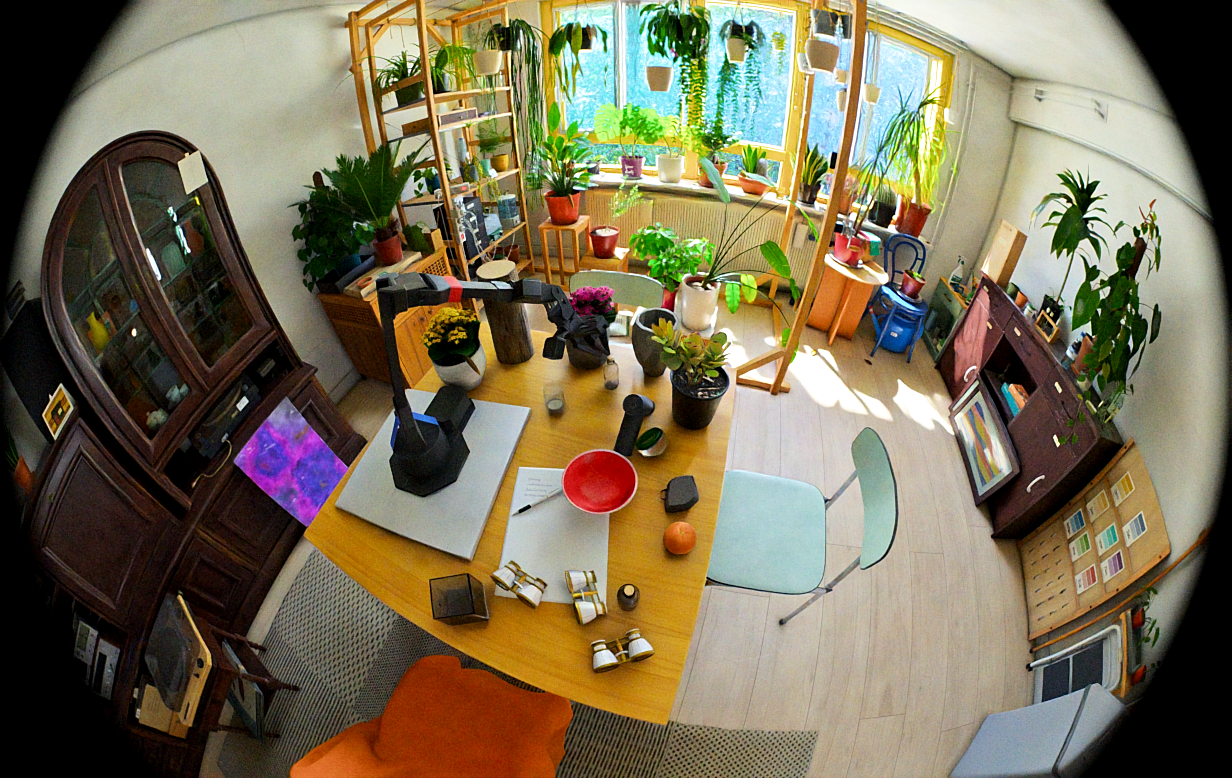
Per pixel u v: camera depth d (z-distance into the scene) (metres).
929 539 1.194
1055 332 0.854
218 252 0.751
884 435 1.685
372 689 0.803
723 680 0.931
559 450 0.815
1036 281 1.172
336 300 1.558
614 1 1.627
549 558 0.626
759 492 1.020
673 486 0.705
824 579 1.170
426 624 0.506
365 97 1.335
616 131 2.281
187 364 0.689
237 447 0.939
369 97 1.449
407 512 0.664
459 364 0.860
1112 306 0.383
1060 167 0.698
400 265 1.638
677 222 2.609
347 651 0.894
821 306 2.292
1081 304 0.559
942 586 1.005
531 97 1.469
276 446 1.096
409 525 0.642
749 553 0.880
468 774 0.419
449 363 0.918
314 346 1.687
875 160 1.510
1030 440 0.977
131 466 0.427
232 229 0.781
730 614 1.120
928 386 1.954
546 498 0.716
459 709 0.555
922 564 1.114
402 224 1.996
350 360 1.996
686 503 0.677
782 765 0.632
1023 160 1.052
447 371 0.864
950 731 0.473
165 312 0.555
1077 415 0.653
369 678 0.835
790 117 1.908
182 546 0.558
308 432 1.268
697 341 0.732
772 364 2.137
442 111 2.090
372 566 0.576
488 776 0.424
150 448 0.507
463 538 0.632
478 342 0.954
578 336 0.834
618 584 0.589
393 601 0.529
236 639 0.612
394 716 0.497
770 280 2.671
